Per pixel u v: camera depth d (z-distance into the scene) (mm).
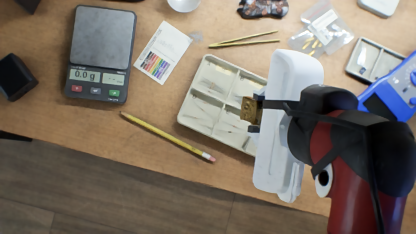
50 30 1188
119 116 1183
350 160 821
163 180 1935
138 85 1187
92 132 1180
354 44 1204
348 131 838
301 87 971
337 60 1201
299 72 965
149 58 1190
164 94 1188
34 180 1923
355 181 821
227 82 1189
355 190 822
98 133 1180
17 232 1913
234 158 1185
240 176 1184
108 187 1929
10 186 1920
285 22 1203
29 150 1927
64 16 1190
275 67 1013
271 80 1020
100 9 1167
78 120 1180
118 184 1930
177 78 1190
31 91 1181
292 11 1204
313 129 899
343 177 835
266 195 1183
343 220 835
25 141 1847
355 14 1207
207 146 1185
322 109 901
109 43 1164
